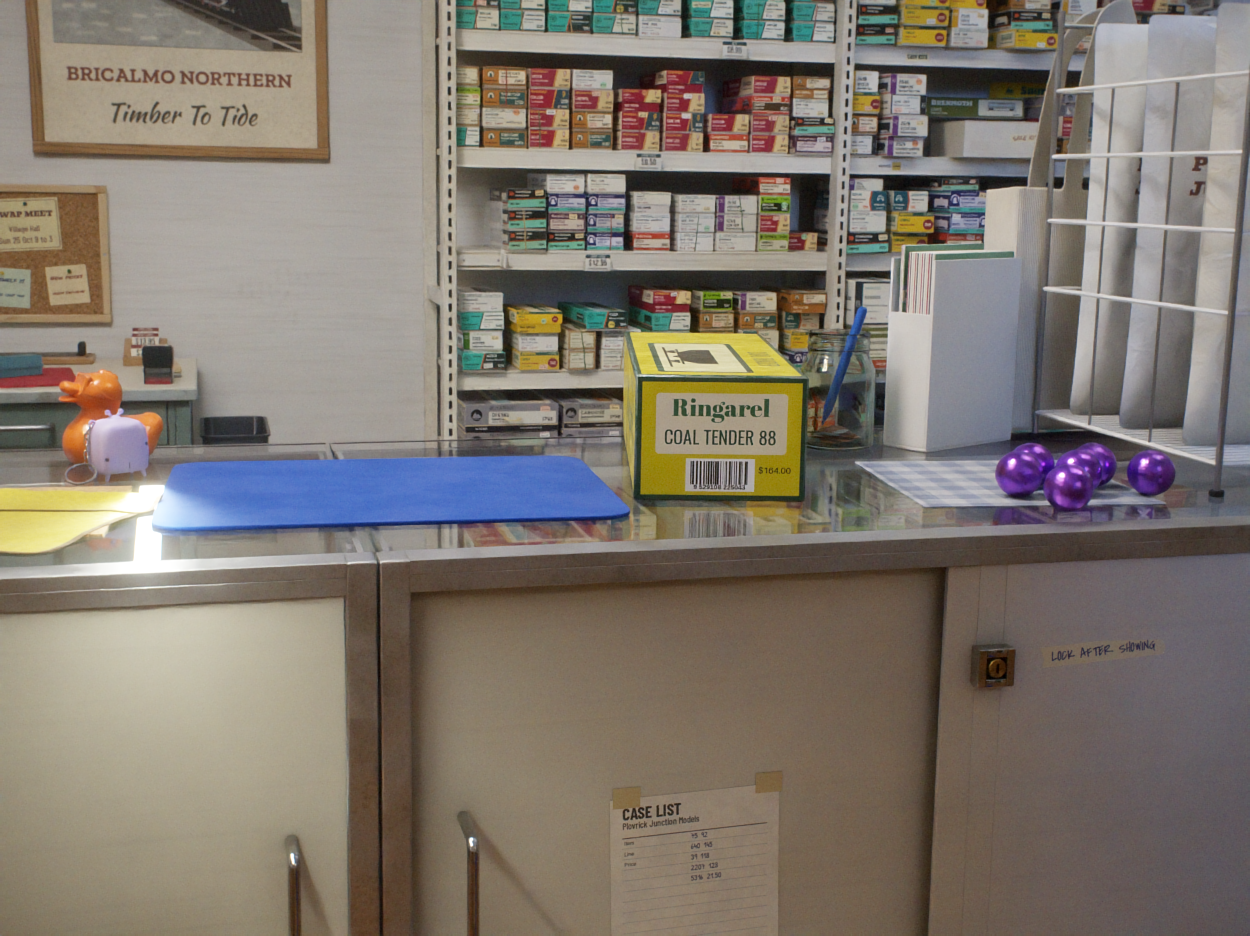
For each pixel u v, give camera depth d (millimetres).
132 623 1203
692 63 3452
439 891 1322
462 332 3167
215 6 3184
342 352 3368
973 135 3275
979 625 1387
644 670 1334
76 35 3129
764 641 1358
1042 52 3356
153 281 3248
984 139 3282
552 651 1311
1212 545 1428
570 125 3159
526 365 3184
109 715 1211
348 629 1242
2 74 3113
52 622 1189
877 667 1389
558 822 1338
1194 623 1441
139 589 1197
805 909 1411
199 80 3199
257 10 3205
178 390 2808
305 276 3322
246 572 1214
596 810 1345
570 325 3301
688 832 1370
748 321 3290
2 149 3136
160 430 1605
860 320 1710
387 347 3390
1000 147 3292
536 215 3136
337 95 3277
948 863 1419
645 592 1323
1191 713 1457
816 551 1331
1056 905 1455
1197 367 1576
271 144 3255
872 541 1343
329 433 3390
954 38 3267
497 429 3164
